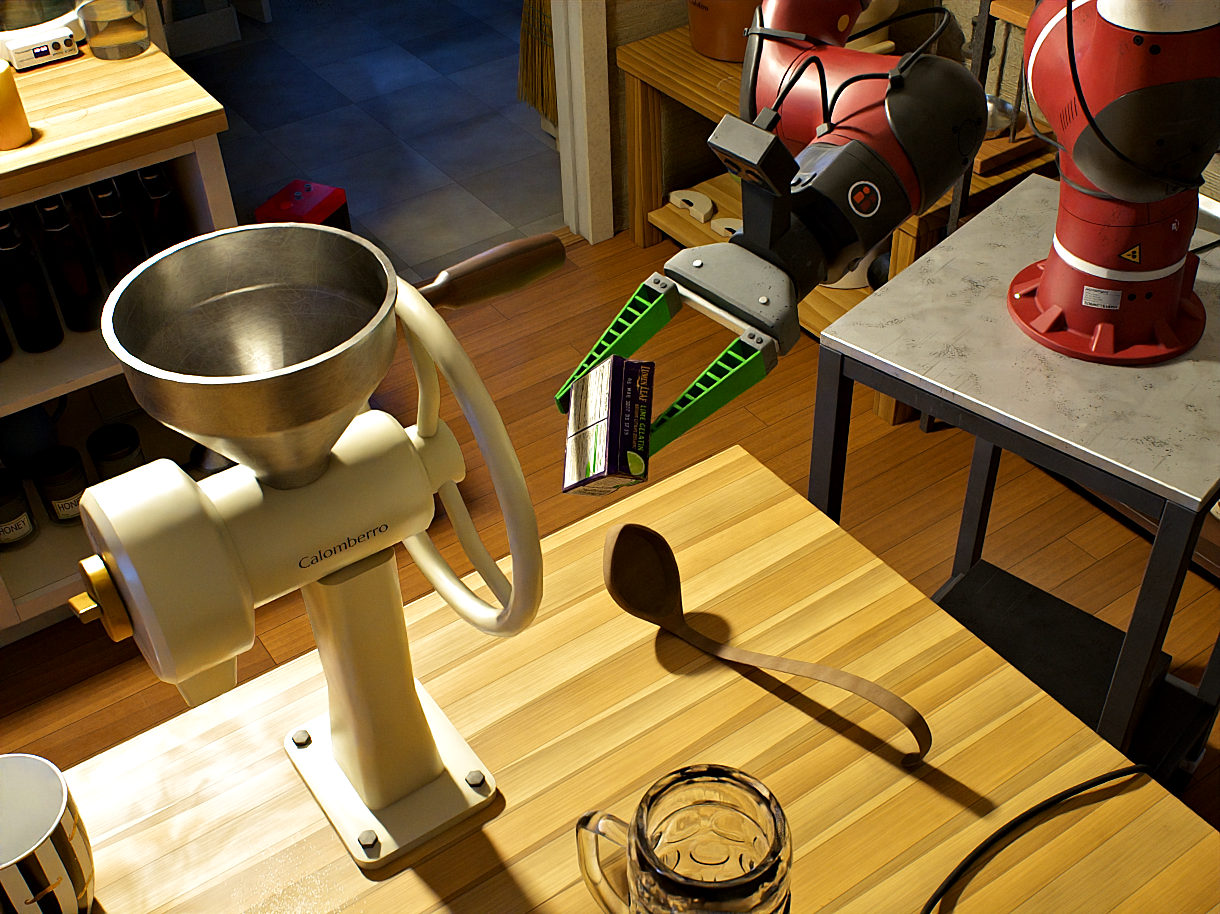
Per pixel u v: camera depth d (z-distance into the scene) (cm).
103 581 81.3
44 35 212.9
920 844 101.4
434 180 369.2
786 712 111.3
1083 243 142.2
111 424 248.7
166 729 112.1
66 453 242.7
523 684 114.5
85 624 246.4
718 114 287.6
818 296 302.5
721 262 90.5
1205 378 142.2
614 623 119.5
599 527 129.0
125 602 81.7
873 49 271.8
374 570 90.8
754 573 123.7
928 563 251.3
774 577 123.2
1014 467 271.1
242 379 72.2
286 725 112.0
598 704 112.6
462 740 108.8
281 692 114.7
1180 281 145.3
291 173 374.9
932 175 91.9
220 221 215.6
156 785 107.8
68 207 236.5
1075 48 120.2
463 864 101.4
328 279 86.0
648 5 314.0
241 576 81.9
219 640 81.9
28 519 240.7
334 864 101.7
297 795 106.6
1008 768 106.4
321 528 85.3
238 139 391.7
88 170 194.7
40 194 197.0
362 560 91.2
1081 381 142.5
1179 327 147.6
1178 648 233.6
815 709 111.5
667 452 278.1
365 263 83.2
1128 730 149.9
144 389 75.1
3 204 194.7
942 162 92.1
